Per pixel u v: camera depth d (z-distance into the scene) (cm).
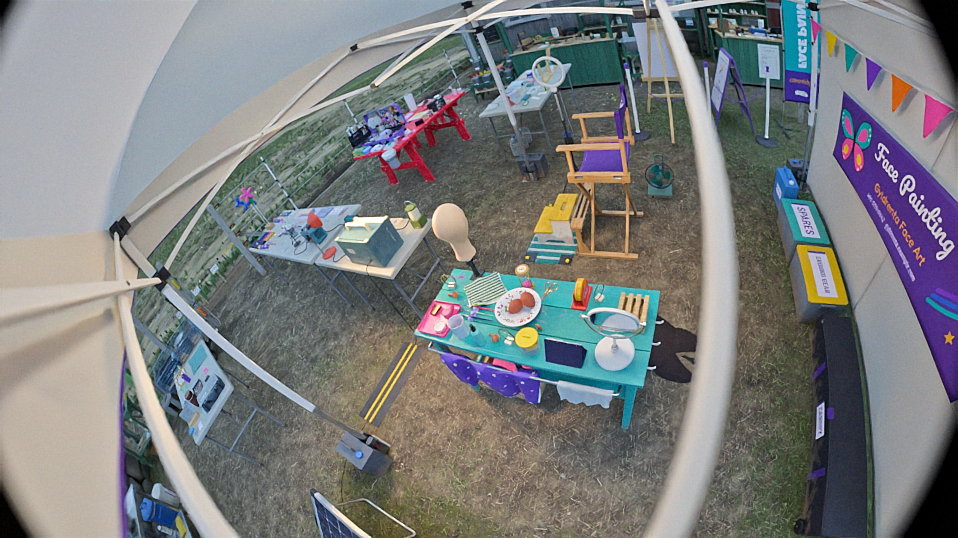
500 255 290.2
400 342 259.0
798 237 142.6
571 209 253.6
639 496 116.8
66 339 12.8
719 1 62.3
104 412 12.1
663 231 234.6
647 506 110.6
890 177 54.6
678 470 8.3
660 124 348.2
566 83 533.2
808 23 138.4
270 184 942.8
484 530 133.1
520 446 165.7
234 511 171.1
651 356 171.3
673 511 7.1
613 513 116.0
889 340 54.8
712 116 321.1
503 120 527.7
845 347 82.6
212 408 171.7
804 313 120.9
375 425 208.5
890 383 47.0
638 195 275.5
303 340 308.8
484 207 354.3
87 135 22.4
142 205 81.3
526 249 283.0
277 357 304.7
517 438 170.1
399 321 278.2
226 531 10.6
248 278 488.5
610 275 228.1
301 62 129.5
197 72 69.7
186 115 80.7
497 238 308.5
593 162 217.1
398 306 292.5
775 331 135.5
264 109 123.2
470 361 144.5
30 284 10.4
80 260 27.4
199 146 100.1
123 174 64.5
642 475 124.6
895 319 52.7
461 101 721.7
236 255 555.3
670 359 164.1
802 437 84.2
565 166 354.6
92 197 37.1
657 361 167.2
